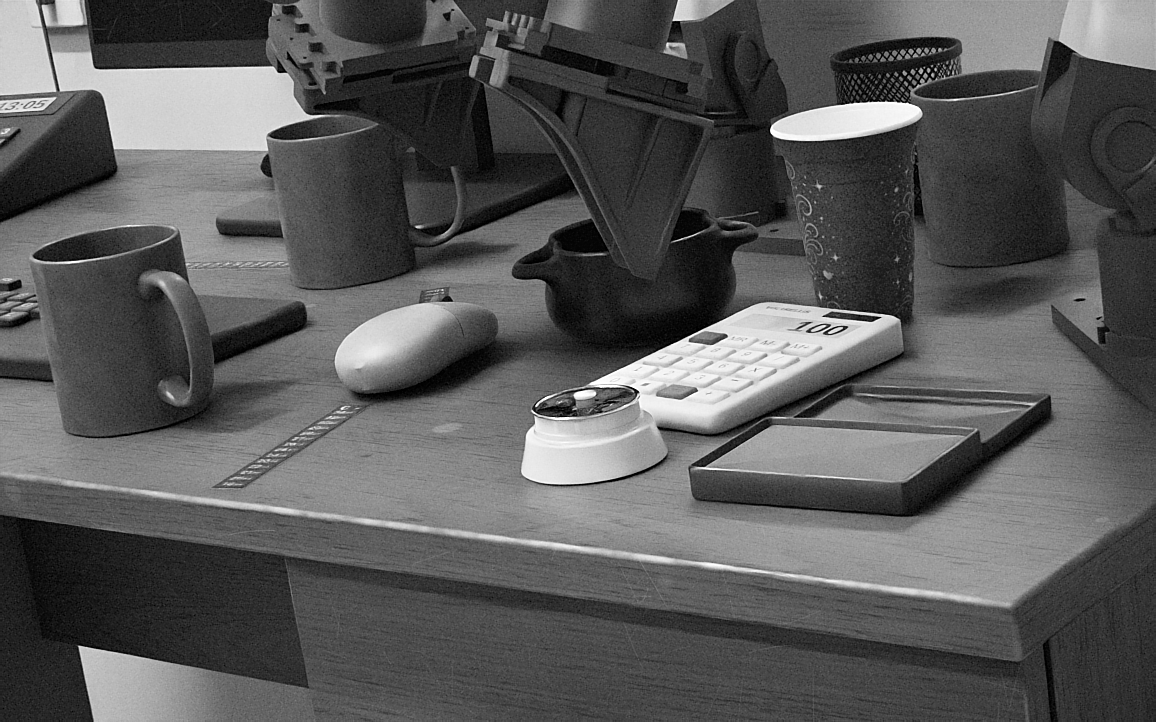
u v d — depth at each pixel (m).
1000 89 1.545
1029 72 1.529
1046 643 1.053
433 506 1.224
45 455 1.402
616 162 1.209
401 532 1.206
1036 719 1.050
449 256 1.723
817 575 1.067
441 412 1.373
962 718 1.065
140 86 2.289
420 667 1.255
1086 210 1.595
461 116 1.469
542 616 1.195
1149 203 1.222
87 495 1.342
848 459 1.158
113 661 2.558
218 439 1.384
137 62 1.987
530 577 1.164
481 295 1.607
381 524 1.214
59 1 2.297
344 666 1.289
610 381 1.327
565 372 1.413
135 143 2.315
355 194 1.664
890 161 1.379
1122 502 1.098
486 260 1.696
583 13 1.193
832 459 1.162
